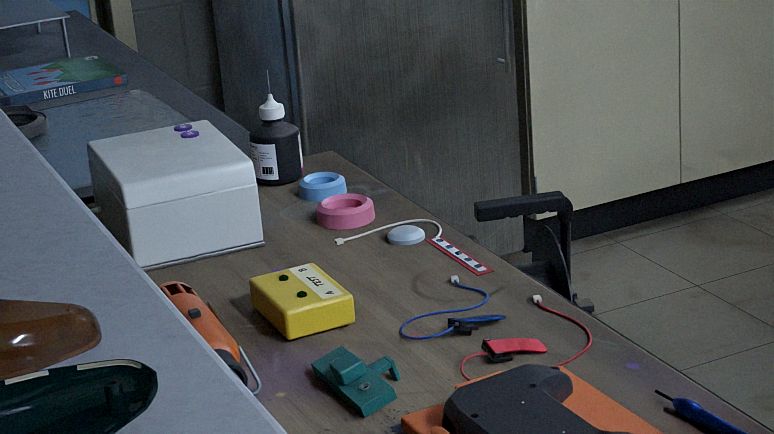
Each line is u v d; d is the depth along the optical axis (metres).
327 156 1.587
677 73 3.322
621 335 1.126
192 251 1.330
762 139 3.486
